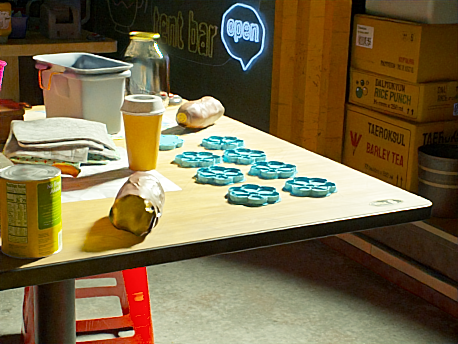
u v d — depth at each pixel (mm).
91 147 1465
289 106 3478
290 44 3416
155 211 1110
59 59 1761
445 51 2934
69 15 3313
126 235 1122
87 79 1589
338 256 3158
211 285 2856
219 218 1202
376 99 3113
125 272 2156
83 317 2586
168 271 2963
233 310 2669
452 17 2913
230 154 1548
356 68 3197
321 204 1282
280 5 3410
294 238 1187
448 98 2977
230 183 1370
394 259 2924
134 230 1109
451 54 2950
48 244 1036
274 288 2848
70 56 1779
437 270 2778
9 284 997
